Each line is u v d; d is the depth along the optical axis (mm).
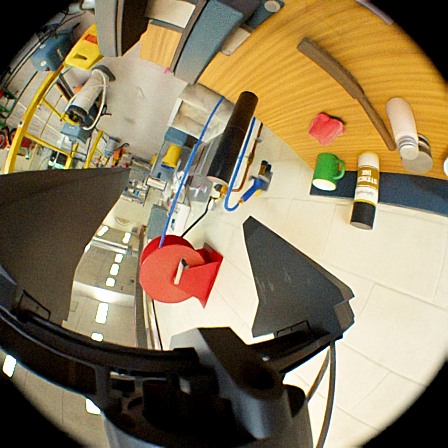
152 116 1970
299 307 62
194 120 1805
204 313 924
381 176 286
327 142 292
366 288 278
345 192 394
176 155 2646
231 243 903
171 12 60
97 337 3111
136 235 16177
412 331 102
